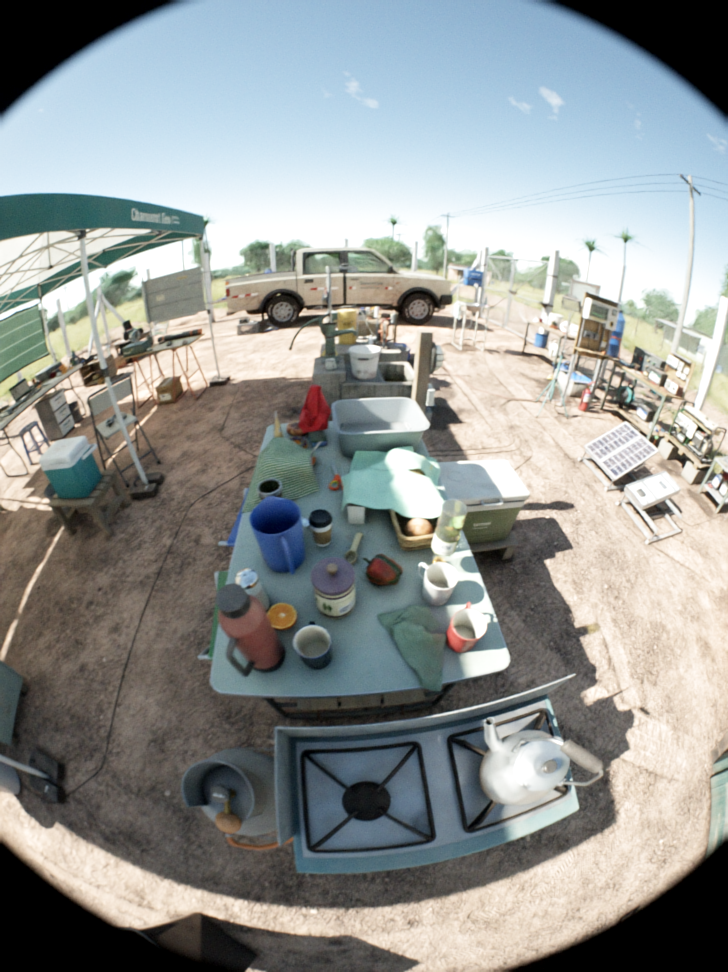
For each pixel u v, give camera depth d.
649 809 0.384
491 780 0.358
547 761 0.310
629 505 2.057
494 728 0.407
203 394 3.647
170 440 2.769
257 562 0.869
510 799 0.314
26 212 0.467
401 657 0.658
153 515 1.959
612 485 2.266
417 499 1.000
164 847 0.432
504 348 5.667
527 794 0.301
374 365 2.725
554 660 1.200
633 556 1.648
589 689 1.038
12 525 1.701
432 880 0.447
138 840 0.408
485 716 0.539
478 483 1.520
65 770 0.528
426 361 1.452
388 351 3.396
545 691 0.522
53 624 1.156
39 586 1.326
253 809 0.419
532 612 1.432
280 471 1.071
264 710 1.068
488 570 1.667
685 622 1.160
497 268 42.495
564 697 1.039
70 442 1.523
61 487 1.526
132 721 0.892
